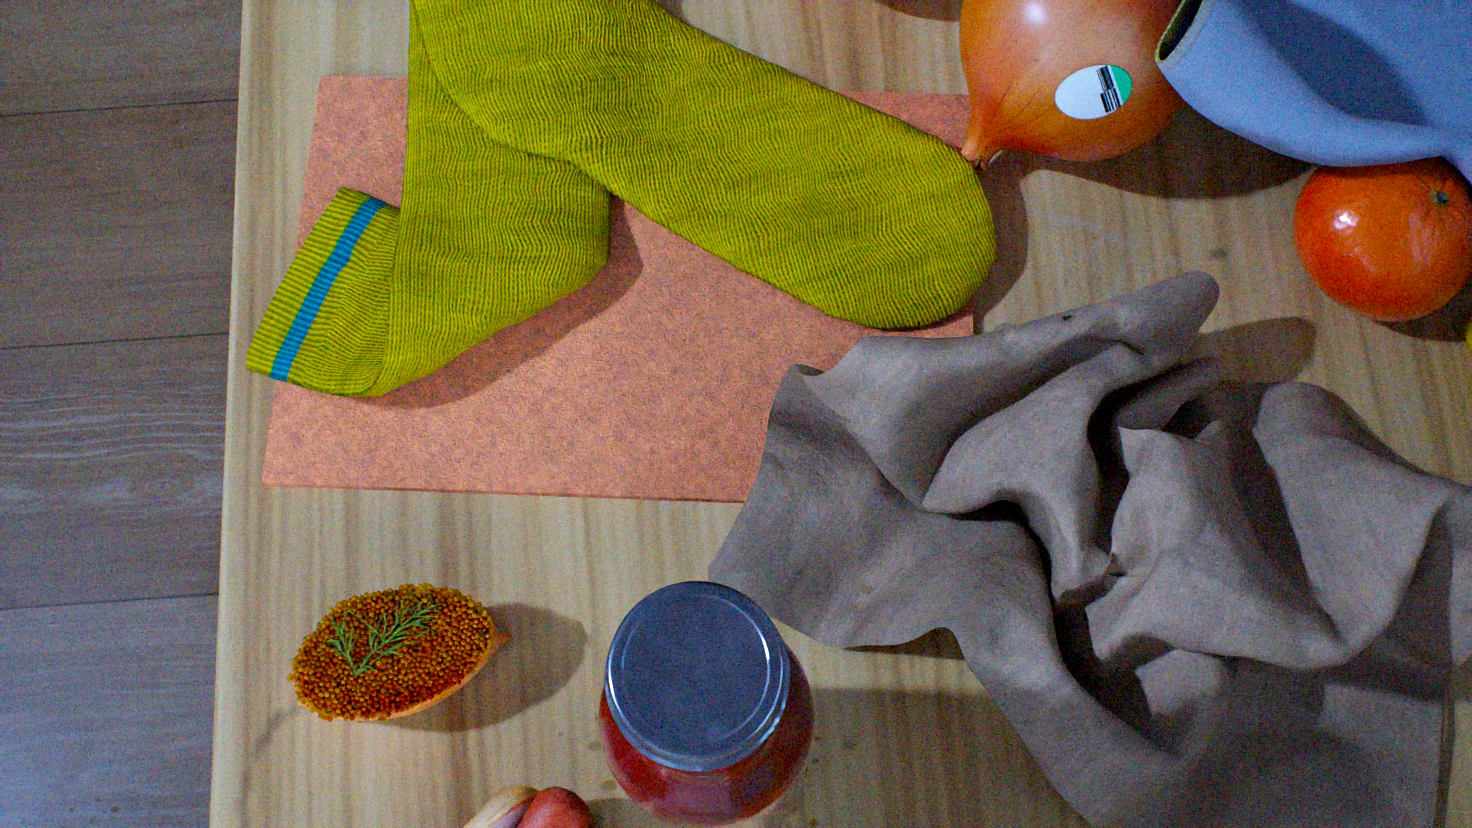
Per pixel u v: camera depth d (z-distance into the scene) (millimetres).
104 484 1334
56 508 1327
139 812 1245
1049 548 515
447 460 545
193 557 1312
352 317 554
